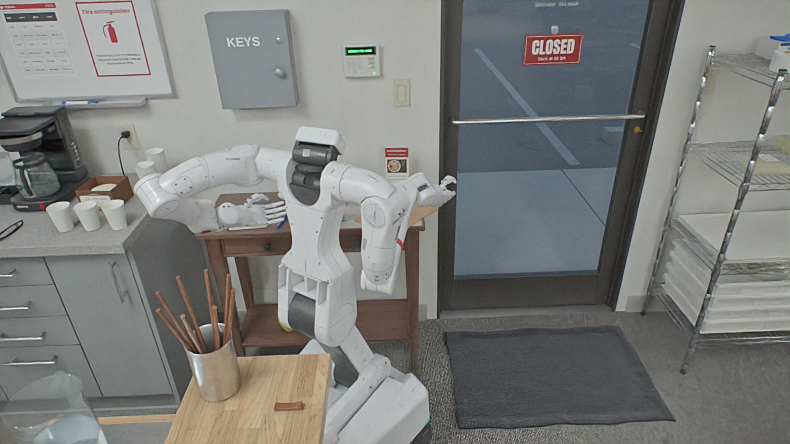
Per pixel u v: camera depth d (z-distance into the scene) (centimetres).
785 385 229.6
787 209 249.5
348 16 201.3
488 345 256.0
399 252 154.4
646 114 230.1
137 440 106.7
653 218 249.8
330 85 214.1
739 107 223.9
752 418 214.8
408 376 190.7
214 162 140.8
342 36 204.9
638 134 234.5
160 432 108.3
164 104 215.9
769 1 203.2
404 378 192.5
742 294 221.1
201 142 224.5
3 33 199.5
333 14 200.8
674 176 239.2
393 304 255.5
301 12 200.1
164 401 226.3
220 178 142.2
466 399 226.7
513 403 224.2
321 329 150.9
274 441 88.0
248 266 248.1
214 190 235.8
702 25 206.9
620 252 263.4
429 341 260.5
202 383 93.6
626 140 235.8
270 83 204.1
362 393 178.6
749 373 236.3
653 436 208.5
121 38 201.5
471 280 271.4
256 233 200.9
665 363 243.1
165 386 213.1
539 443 207.0
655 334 260.6
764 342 229.4
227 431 90.0
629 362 243.3
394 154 219.2
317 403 94.9
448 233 257.0
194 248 239.2
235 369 96.1
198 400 96.3
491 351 252.3
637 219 249.8
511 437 209.8
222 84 203.8
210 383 93.3
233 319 224.7
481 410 221.3
